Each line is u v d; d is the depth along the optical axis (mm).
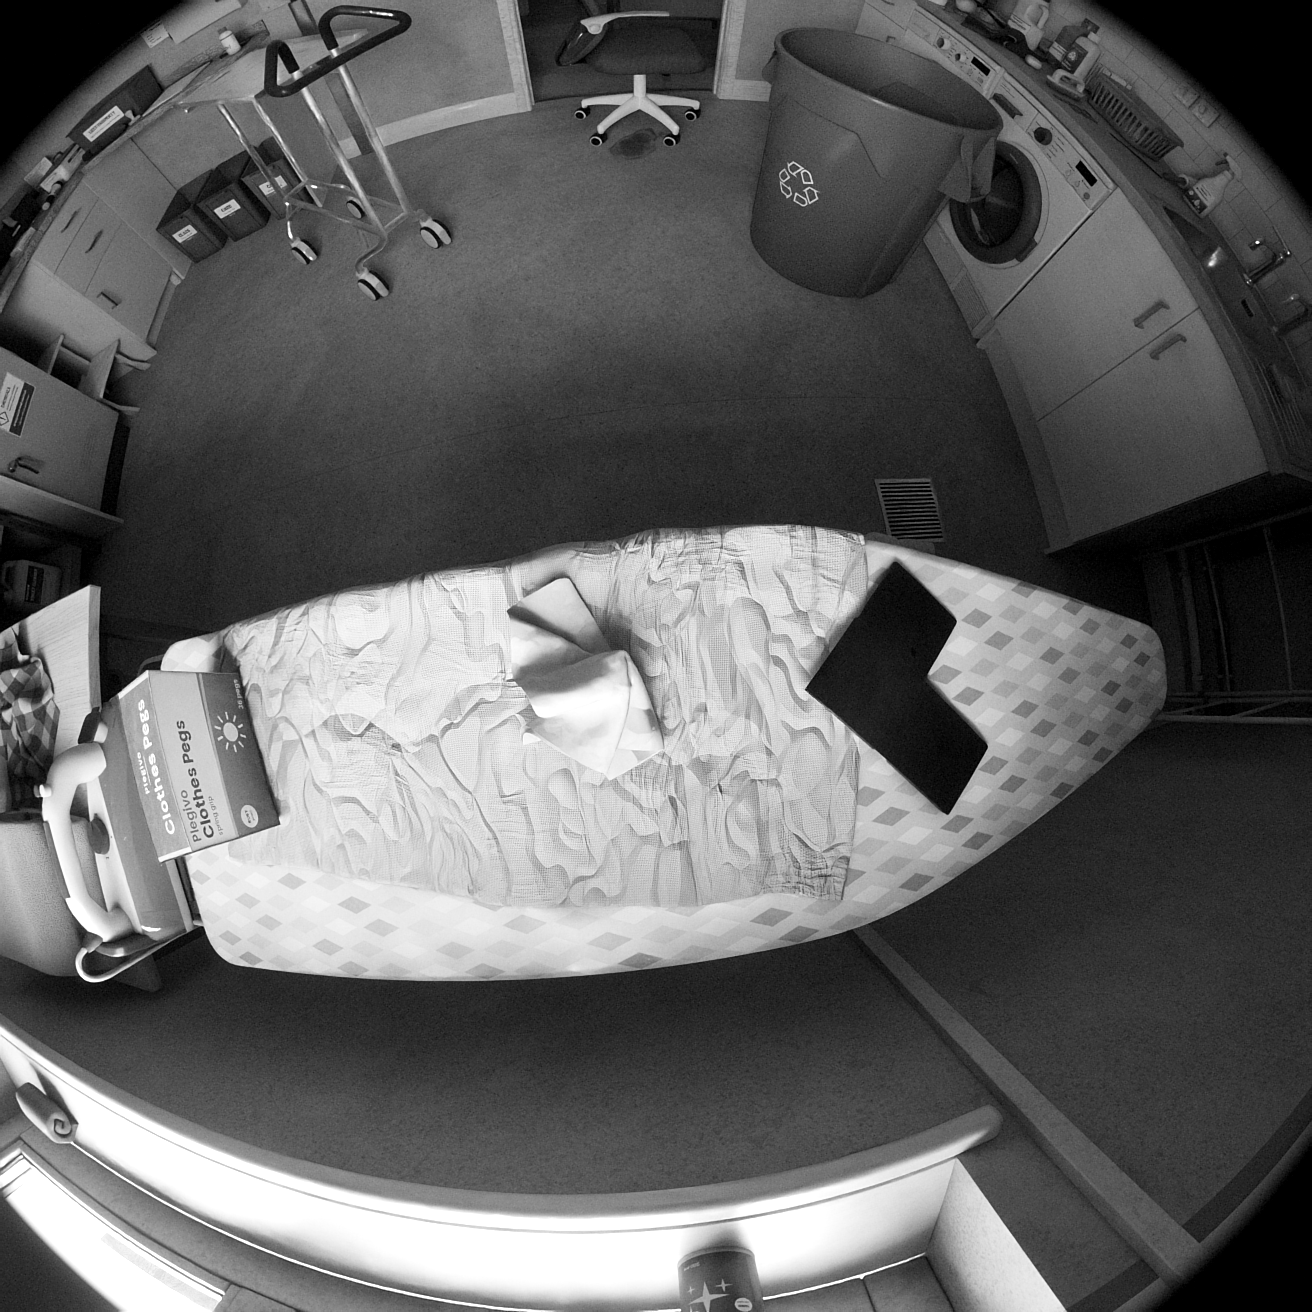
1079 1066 249
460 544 1323
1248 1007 179
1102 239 648
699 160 1384
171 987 500
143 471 1336
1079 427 1020
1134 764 936
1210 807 559
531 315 1350
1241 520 846
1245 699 874
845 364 1346
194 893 423
